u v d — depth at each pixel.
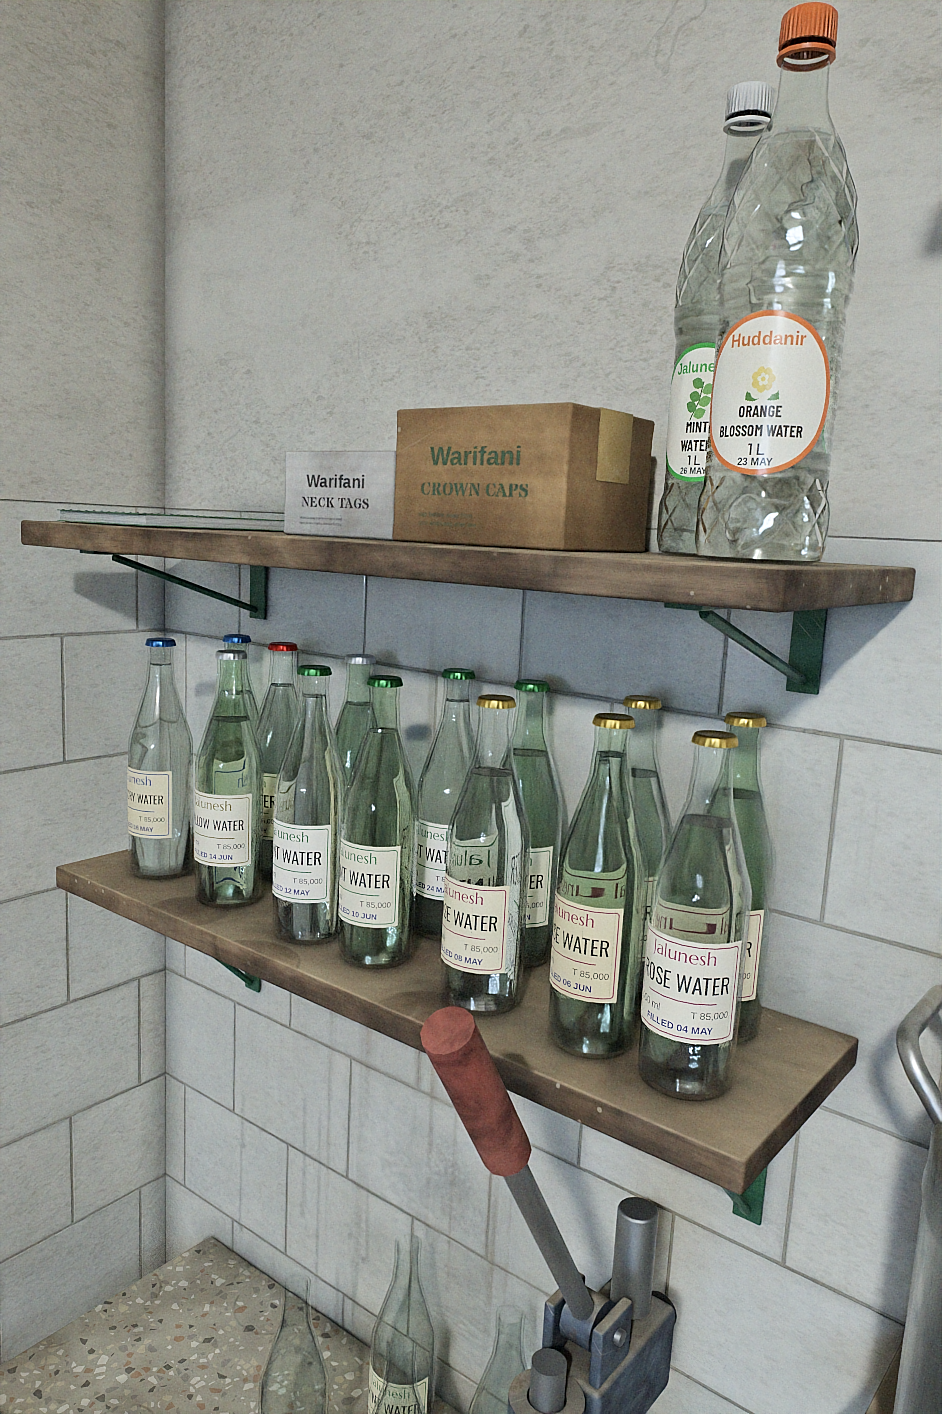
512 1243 1.051
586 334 0.890
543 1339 0.679
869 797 0.783
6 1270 1.256
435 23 0.953
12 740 1.164
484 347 0.957
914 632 0.751
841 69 0.741
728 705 0.846
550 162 0.894
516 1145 0.549
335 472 0.851
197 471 1.231
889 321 0.739
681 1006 0.688
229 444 1.190
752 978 0.772
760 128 0.781
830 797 0.801
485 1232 1.073
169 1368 1.156
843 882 0.802
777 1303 0.875
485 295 0.951
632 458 0.774
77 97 1.117
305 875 0.911
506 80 0.913
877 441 0.752
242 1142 1.315
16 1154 1.244
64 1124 1.291
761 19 0.772
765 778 0.833
